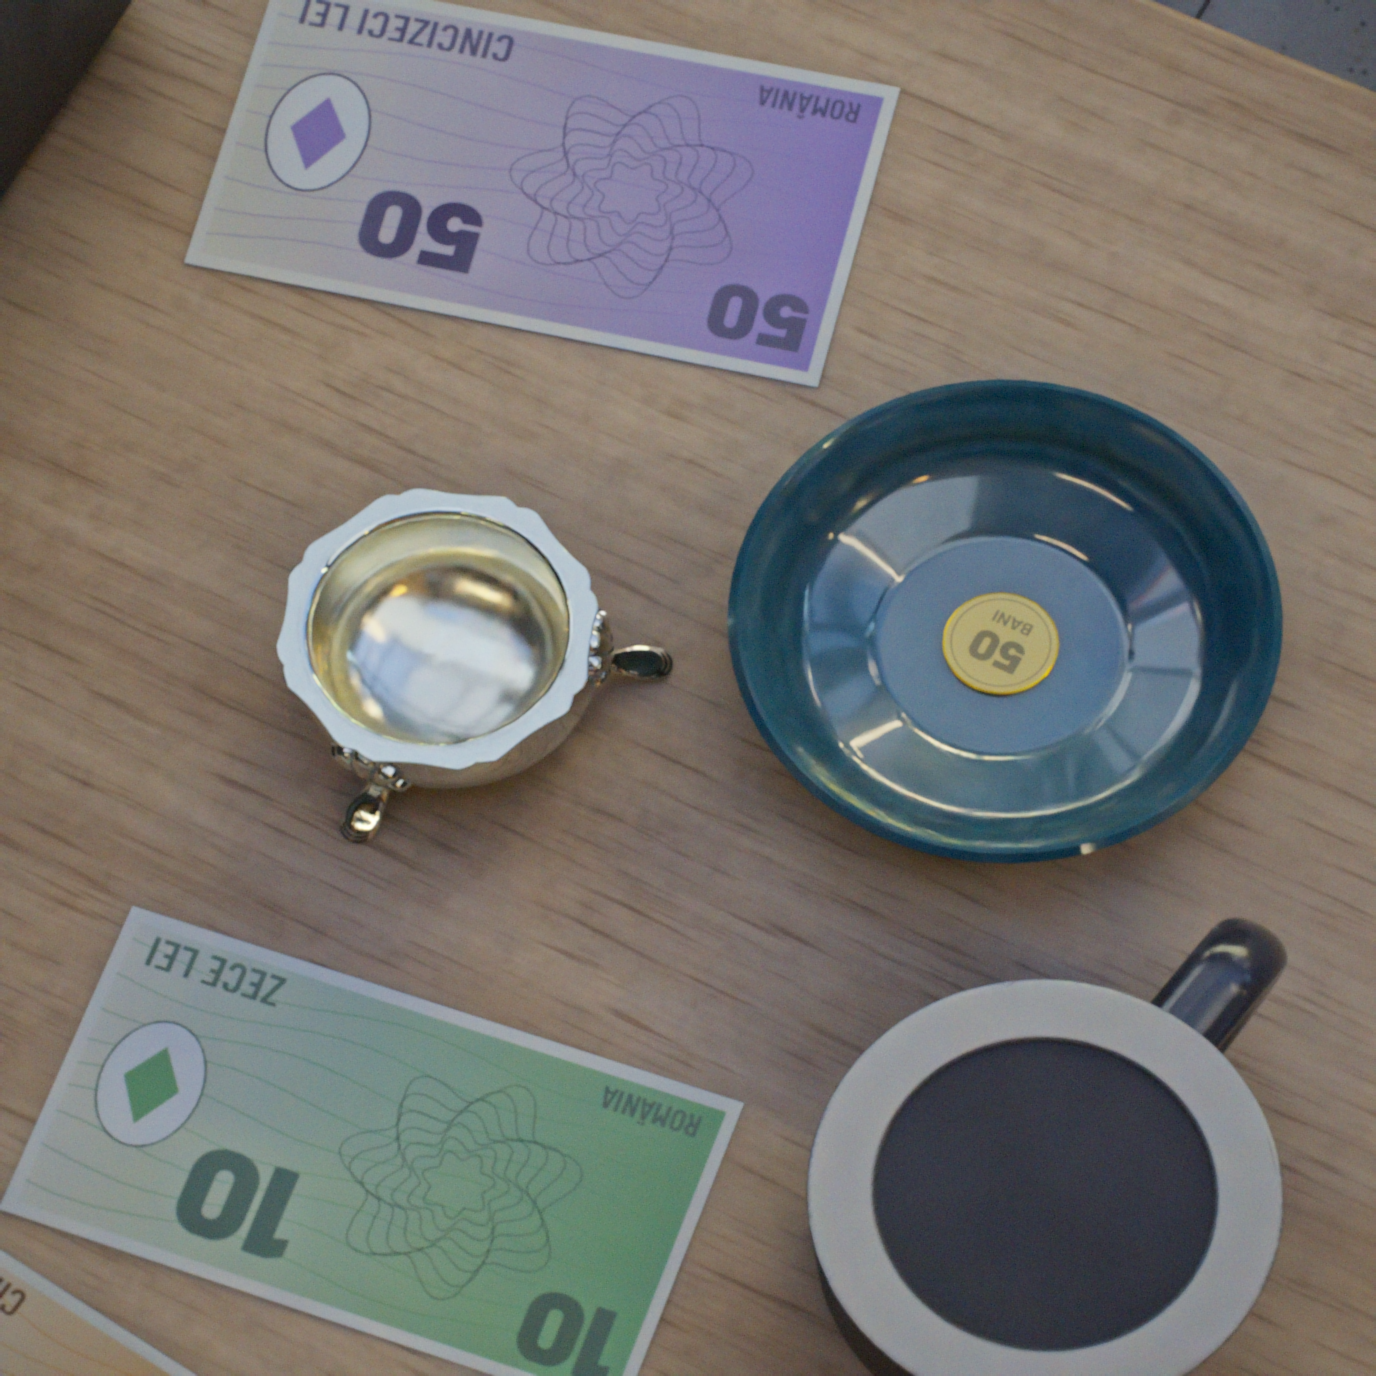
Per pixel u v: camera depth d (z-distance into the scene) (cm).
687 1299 75.3
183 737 79.1
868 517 78.4
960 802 76.6
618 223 81.7
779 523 76.8
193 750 79.0
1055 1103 66.2
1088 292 80.8
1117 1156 65.9
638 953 77.3
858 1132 66.1
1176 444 76.5
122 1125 76.8
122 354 81.6
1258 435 79.6
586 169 82.1
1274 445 79.6
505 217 81.9
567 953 77.3
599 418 80.6
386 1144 76.4
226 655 79.5
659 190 81.9
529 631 78.7
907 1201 65.9
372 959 77.5
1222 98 81.8
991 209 81.4
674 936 77.3
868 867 77.5
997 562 78.5
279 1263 75.8
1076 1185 65.8
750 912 77.4
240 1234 76.0
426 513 75.8
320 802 78.5
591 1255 75.5
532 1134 76.3
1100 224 81.2
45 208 82.6
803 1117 76.1
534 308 81.3
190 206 82.4
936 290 81.0
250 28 83.6
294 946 77.7
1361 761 77.6
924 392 77.1
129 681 79.5
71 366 81.5
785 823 77.9
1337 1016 76.1
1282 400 79.8
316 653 78.0
